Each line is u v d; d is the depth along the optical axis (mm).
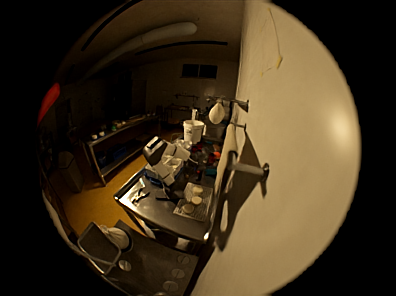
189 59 3582
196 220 564
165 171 571
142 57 2949
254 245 133
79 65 978
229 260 182
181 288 188
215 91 3984
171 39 1807
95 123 4773
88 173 1524
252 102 500
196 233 483
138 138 2741
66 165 732
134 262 297
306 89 87
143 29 1020
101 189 1350
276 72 193
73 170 934
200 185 844
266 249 92
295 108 130
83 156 1935
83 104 3549
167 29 987
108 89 5206
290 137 147
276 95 213
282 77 165
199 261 591
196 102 4377
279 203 131
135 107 4306
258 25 206
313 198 59
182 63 3758
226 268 159
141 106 4689
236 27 996
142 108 4808
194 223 544
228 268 150
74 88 2289
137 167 2150
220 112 1092
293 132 138
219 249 324
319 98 60
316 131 76
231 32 1245
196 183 859
